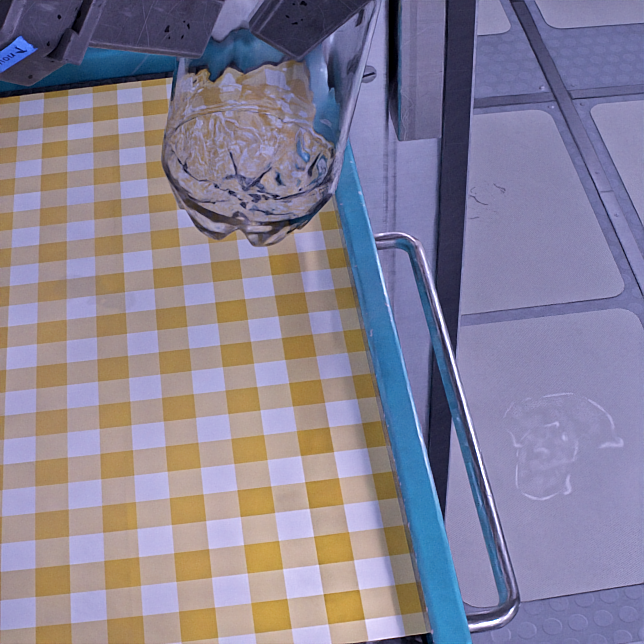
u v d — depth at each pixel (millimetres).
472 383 1894
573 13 2561
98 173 694
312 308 618
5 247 656
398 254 907
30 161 703
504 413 1853
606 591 1643
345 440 563
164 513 539
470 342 1951
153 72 760
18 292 633
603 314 1981
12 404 583
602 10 2567
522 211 2150
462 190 863
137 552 526
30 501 545
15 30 310
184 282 633
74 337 610
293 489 545
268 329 610
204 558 523
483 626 591
